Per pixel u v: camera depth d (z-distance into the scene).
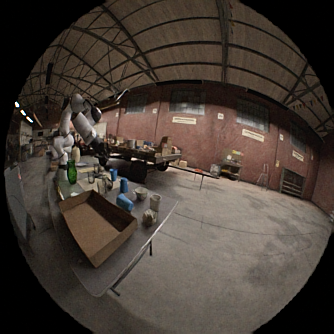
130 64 4.050
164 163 2.822
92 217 0.377
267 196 3.073
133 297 0.390
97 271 0.163
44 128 5.680
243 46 1.474
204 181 3.907
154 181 3.084
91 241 0.258
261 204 2.360
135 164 2.762
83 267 0.145
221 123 4.878
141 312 0.265
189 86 5.177
